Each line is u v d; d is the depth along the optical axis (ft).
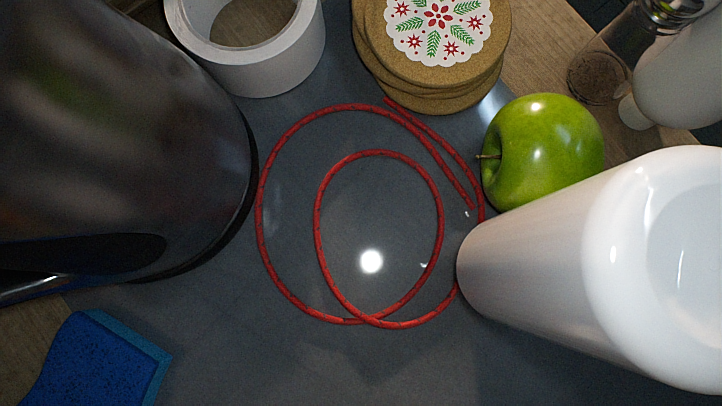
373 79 1.059
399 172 1.023
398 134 1.038
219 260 0.988
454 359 0.958
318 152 1.029
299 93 1.052
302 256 0.991
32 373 0.952
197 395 0.943
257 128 1.037
